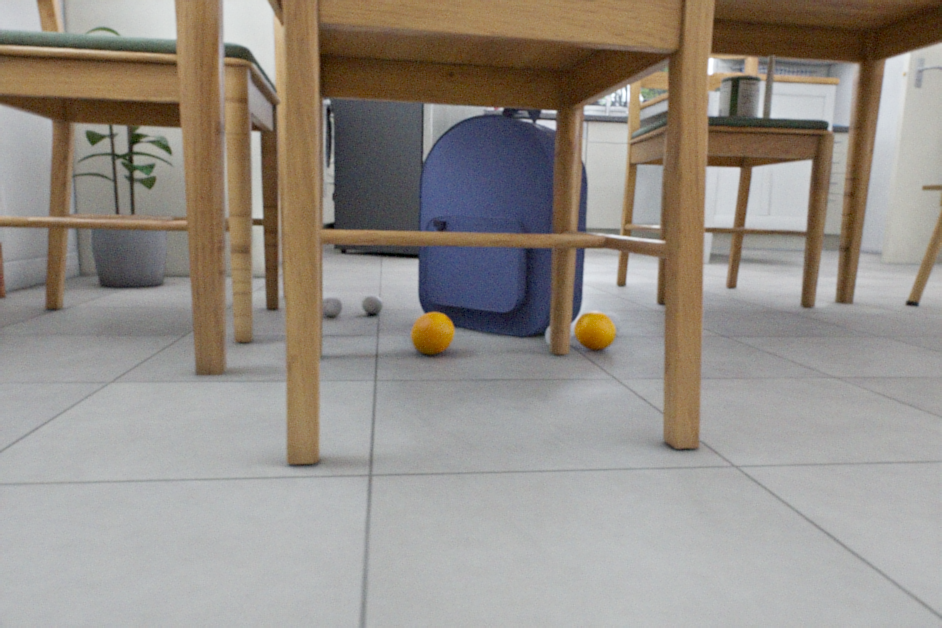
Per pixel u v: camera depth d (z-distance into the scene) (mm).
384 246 3281
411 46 898
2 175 1683
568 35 626
